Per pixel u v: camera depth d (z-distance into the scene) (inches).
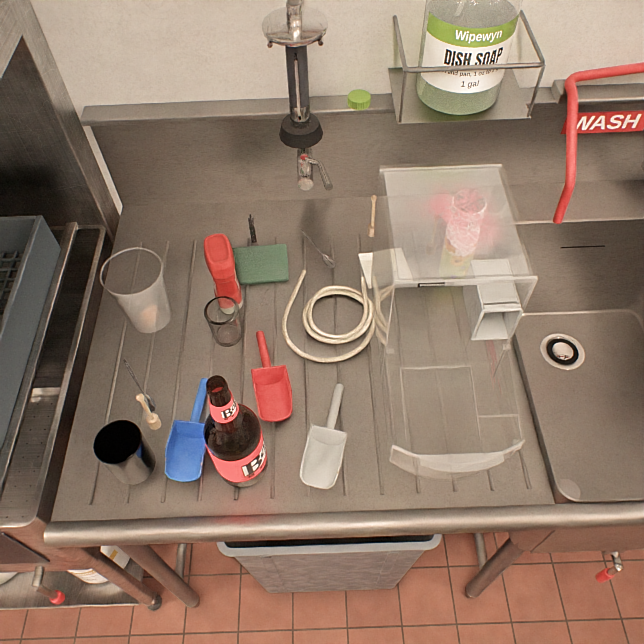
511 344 44.09
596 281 56.63
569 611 64.82
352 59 43.20
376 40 42.07
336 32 41.51
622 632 63.51
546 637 63.44
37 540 39.31
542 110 46.52
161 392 42.60
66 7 39.60
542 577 66.89
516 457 39.03
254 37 41.65
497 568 53.35
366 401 41.71
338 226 51.55
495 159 50.41
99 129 46.88
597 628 63.80
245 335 45.14
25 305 42.98
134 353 44.58
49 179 47.29
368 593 66.45
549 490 37.71
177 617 65.59
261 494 38.10
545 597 65.69
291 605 65.96
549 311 60.35
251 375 43.19
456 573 67.39
